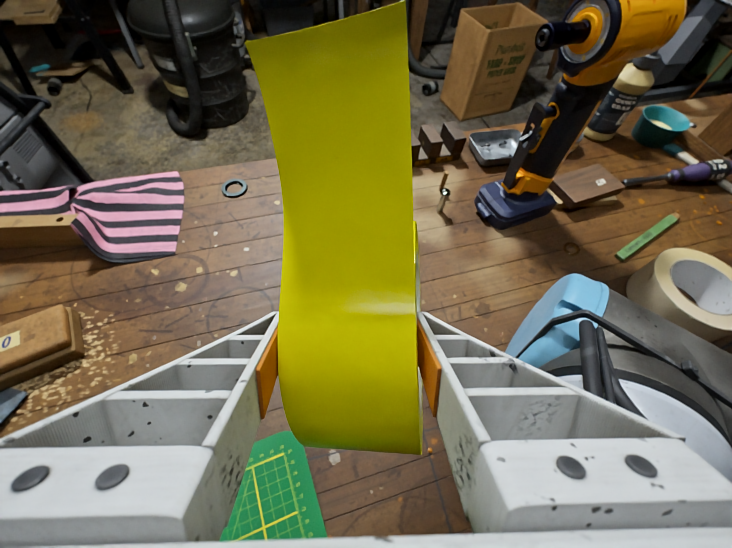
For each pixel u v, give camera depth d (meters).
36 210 0.465
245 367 0.086
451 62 2.077
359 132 0.098
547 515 0.051
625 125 0.670
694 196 0.564
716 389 0.155
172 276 0.428
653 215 0.533
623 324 0.181
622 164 0.601
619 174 0.585
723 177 0.559
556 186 0.522
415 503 0.309
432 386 0.092
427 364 0.098
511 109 2.284
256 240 0.466
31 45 2.428
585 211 0.531
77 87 2.168
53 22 1.789
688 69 2.747
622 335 0.165
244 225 0.480
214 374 0.086
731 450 0.136
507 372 0.090
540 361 0.189
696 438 0.135
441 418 0.086
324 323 0.102
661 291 0.396
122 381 0.355
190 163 1.828
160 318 0.396
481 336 0.404
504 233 0.496
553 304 0.206
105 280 0.420
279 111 0.099
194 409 0.073
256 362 0.086
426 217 0.506
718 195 0.568
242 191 0.511
